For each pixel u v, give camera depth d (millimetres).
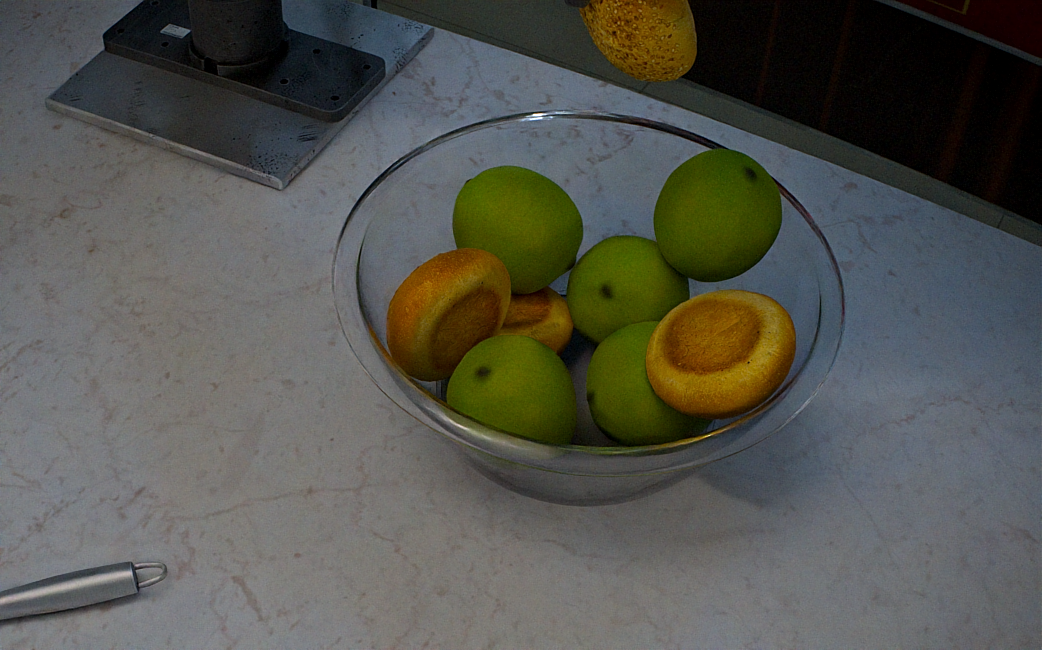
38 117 906
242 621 682
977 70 1857
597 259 734
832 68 1992
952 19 1814
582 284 737
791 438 753
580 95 923
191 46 905
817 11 1932
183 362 777
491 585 696
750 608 691
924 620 688
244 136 877
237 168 863
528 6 2287
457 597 692
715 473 738
